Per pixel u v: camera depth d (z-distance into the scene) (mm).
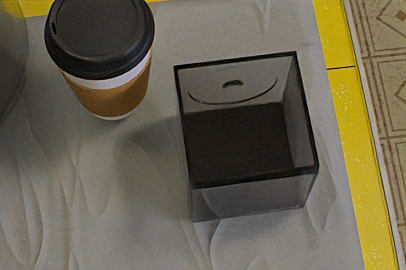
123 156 560
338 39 592
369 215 546
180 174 556
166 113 572
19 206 549
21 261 535
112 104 525
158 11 600
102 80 482
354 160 559
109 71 474
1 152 562
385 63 1424
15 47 533
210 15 599
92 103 526
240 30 594
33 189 553
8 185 554
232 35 593
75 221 544
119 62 472
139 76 503
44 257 536
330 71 583
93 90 498
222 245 539
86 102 530
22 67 556
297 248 538
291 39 592
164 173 556
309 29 595
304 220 544
